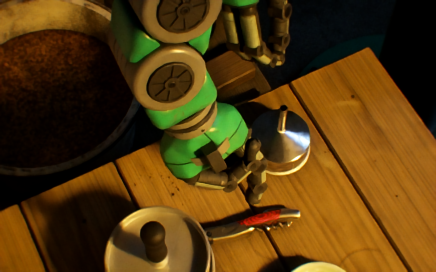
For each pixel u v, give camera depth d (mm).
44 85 1331
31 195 1330
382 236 966
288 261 953
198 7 677
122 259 906
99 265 953
